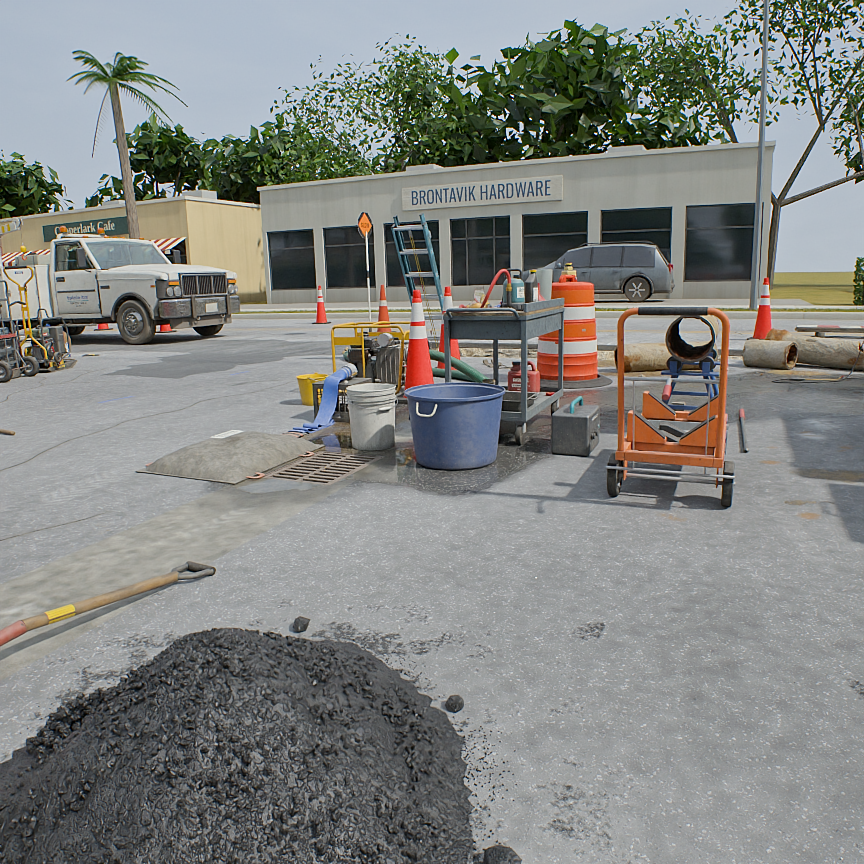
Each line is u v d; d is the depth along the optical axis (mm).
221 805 1111
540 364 6457
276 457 3883
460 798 1331
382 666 1808
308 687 1343
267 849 1073
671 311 2638
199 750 1159
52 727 1540
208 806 1106
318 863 1084
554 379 6342
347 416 4971
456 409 3545
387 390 4097
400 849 1152
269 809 1117
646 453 2910
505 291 4111
